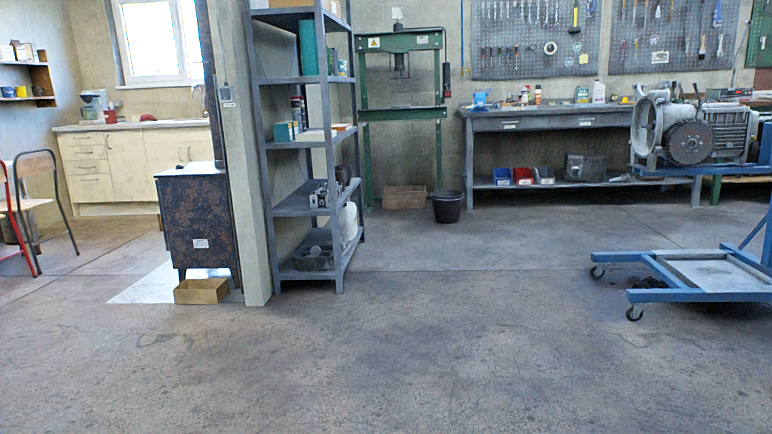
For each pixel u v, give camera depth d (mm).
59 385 2057
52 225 4718
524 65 4822
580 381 1922
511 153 5068
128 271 3371
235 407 1860
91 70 5203
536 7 4682
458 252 3447
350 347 2252
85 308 2805
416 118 4585
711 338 2188
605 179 4565
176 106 5227
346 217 3373
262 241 2737
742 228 3684
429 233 3916
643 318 2395
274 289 2922
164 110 5249
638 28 4656
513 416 1739
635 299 2321
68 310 2789
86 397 1966
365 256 3453
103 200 4939
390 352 2194
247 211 2595
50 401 1950
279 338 2364
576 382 1917
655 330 2278
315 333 2396
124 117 5224
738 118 2294
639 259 2821
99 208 5036
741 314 2390
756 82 4712
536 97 4788
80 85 5209
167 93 5200
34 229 3780
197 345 2333
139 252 3774
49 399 1964
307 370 2083
